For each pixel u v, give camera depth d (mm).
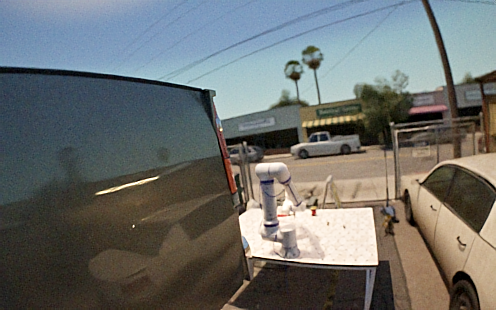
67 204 270
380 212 3861
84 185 306
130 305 319
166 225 453
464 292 921
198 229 541
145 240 395
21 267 171
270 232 1815
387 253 2429
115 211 351
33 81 240
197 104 653
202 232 552
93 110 349
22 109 219
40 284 189
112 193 354
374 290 1822
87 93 341
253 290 2386
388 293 1686
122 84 425
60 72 289
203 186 592
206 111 685
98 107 360
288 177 1774
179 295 437
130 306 318
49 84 268
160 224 439
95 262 287
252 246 2071
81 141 316
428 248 2129
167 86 557
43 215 227
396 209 3753
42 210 228
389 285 1802
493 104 2555
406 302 1445
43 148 248
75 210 280
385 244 2671
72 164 293
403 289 1642
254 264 3038
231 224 676
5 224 168
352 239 1775
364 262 1366
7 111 195
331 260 1532
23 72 221
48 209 237
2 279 139
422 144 3602
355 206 4577
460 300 911
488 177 963
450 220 1377
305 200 3347
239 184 6137
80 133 317
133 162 412
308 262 1592
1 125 184
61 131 283
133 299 329
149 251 396
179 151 539
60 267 228
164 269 417
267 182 1811
